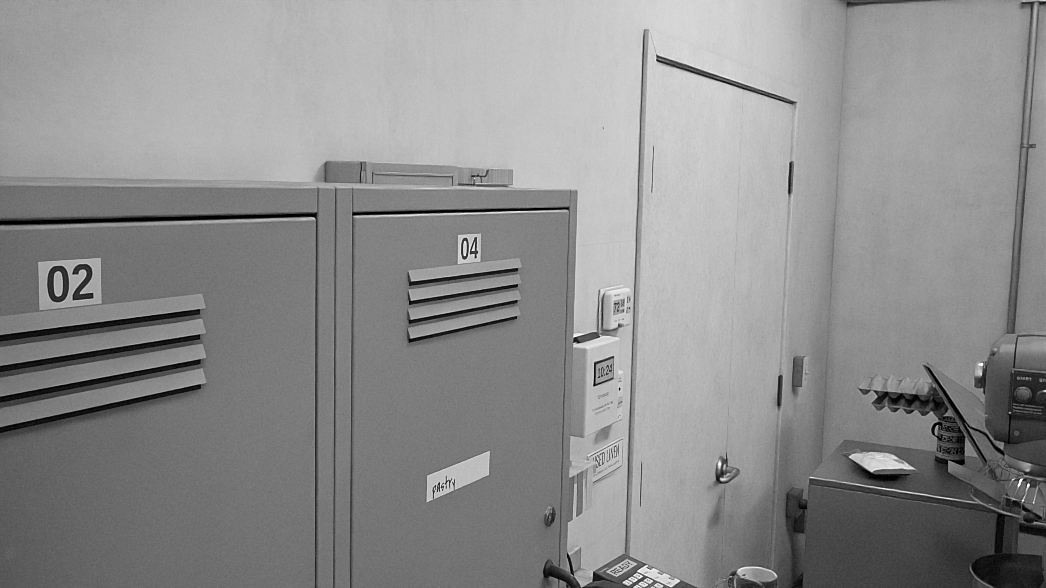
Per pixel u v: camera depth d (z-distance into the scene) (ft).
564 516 3.833
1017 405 8.831
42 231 1.808
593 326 7.595
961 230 14.191
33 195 1.787
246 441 2.301
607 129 7.564
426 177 5.074
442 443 3.035
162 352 2.066
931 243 14.388
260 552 2.368
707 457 10.312
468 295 3.106
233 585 2.297
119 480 1.996
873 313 14.835
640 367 8.372
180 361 2.098
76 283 1.875
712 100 9.650
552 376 3.657
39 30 3.418
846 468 11.553
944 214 14.277
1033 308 13.849
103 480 1.962
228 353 2.231
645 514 8.854
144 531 2.060
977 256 14.123
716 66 9.538
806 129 13.020
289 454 2.433
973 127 14.013
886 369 14.814
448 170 5.246
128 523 2.023
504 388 3.349
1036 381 8.746
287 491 2.436
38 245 1.803
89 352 1.912
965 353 14.298
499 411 3.330
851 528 11.013
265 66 4.370
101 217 1.917
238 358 2.260
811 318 14.053
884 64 14.485
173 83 3.936
